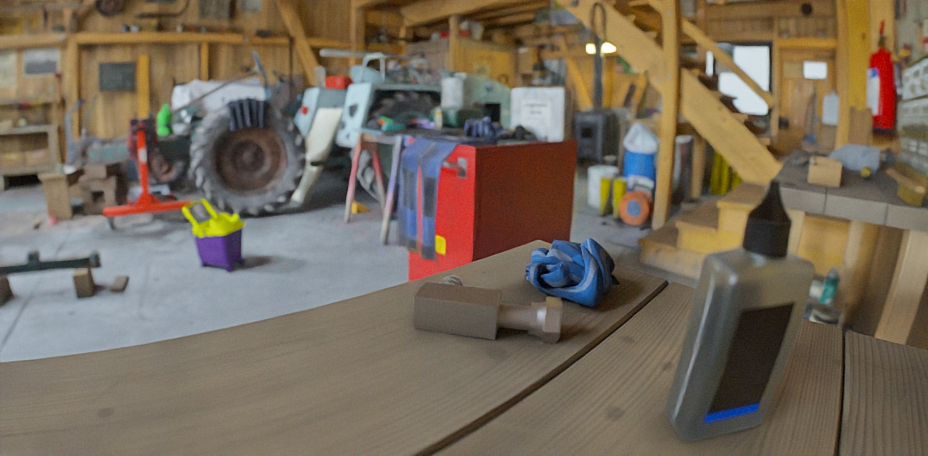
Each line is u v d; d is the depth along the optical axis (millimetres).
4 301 1424
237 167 3432
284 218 3492
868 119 976
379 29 7792
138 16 5065
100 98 4959
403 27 7937
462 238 1606
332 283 2224
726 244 1954
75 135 4677
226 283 2119
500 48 7478
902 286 398
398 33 8065
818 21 3710
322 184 5044
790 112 4222
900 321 391
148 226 3015
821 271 1476
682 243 2191
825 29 3645
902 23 829
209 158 3192
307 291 2105
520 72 7728
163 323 1611
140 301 1777
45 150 4348
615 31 3398
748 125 3087
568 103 1900
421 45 7541
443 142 1648
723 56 2613
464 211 1585
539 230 1827
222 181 3281
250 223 3295
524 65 7639
